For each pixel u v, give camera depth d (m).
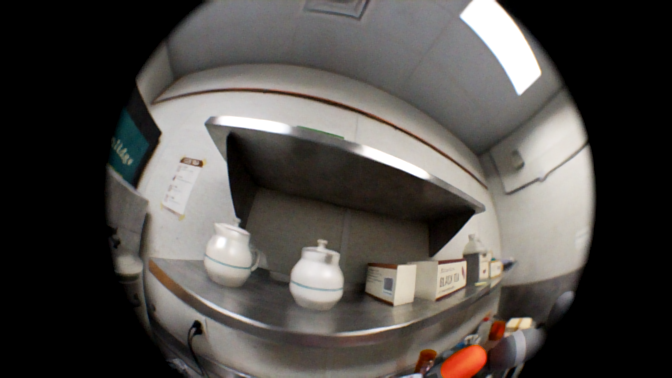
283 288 0.305
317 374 0.233
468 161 1.280
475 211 0.433
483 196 1.138
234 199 0.315
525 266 0.566
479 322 0.515
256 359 0.192
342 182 0.370
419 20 0.369
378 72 0.970
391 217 0.594
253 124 0.211
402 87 1.072
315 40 0.678
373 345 0.353
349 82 0.992
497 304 0.692
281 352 0.249
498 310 0.643
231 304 0.122
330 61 0.899
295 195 0.494
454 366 0.110
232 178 0.284
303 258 0.271
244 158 0.298
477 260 0.459
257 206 0.431
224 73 0.618
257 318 0.120
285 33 0.557
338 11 0.398
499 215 1.151
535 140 0.542
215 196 0.377
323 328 0.147
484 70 0.515
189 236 0.281
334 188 0.407
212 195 0.373
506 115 0.784
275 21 0.401
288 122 0.607
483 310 0.590
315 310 0.212
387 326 0.164
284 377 0.183
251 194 0.431
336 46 0.748
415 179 0.312
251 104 0.578
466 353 0.127
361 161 0.282
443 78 0.832
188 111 0.396
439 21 0.301
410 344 0.381
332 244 0.474
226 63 0.644
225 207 0.383
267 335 0.105
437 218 0.552
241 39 0.452
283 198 0.475
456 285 0.320
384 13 0.388
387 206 0.486
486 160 1.445
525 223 0.729
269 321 0.126
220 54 0.494
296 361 0.246
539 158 0.528
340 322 0.176
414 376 0.154
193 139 0.385
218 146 0.247
